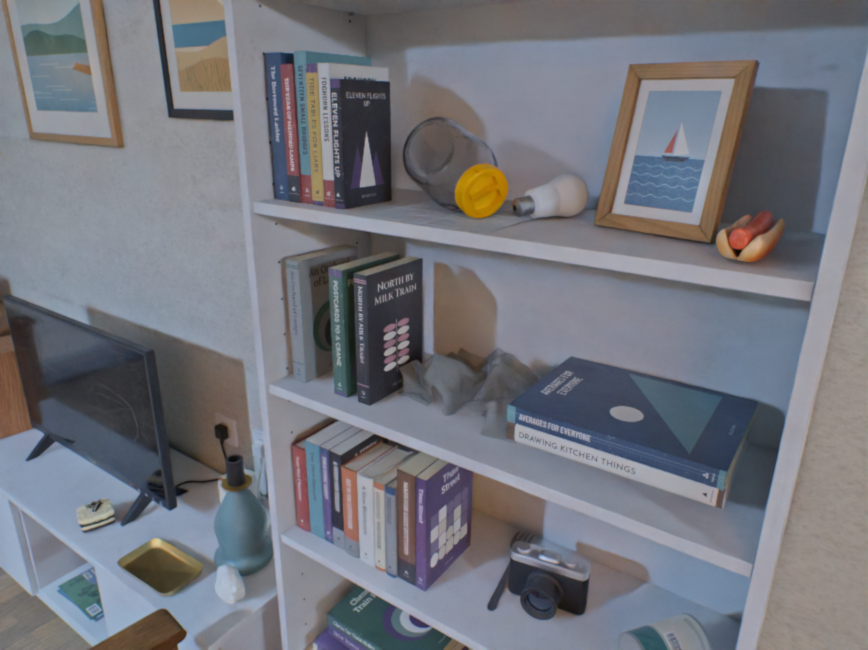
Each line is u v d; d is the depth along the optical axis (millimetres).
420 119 1069
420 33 1025
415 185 1112
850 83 721
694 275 610
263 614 1351
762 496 769
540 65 924
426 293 1163
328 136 879
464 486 1069
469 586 1038
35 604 1901
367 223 834
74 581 1875
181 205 1589
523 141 972
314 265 1022
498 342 1099
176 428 1909
